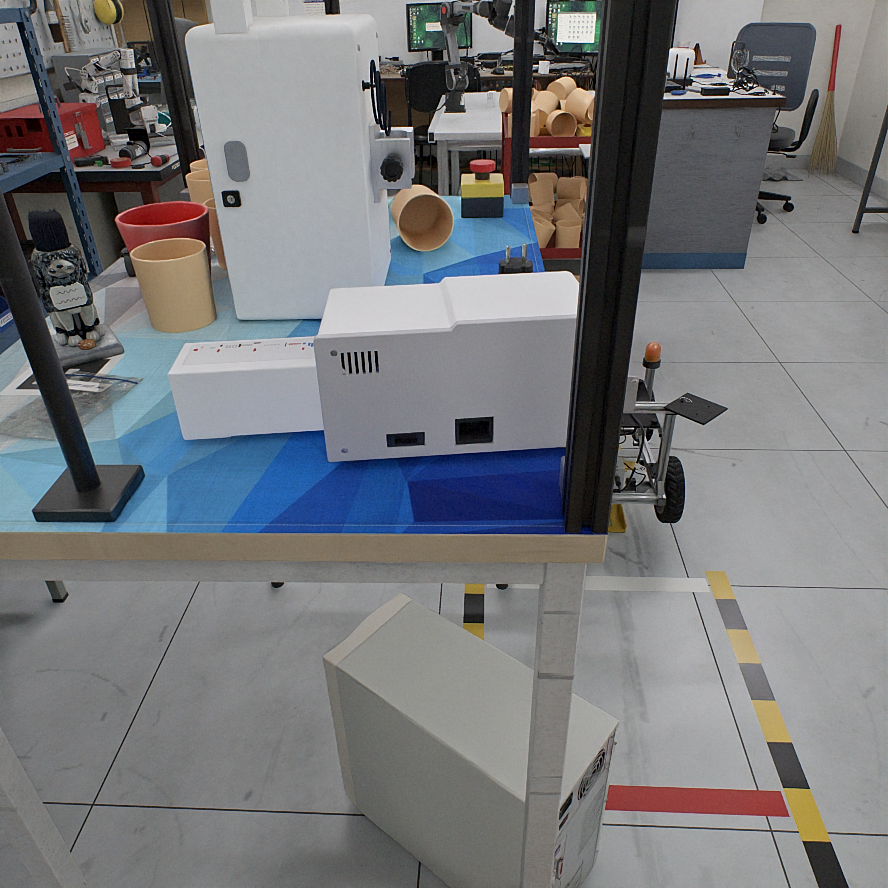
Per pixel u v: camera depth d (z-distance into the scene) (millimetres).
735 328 2996
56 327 756
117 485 552
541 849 752
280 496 556
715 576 1779
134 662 1594
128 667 1582
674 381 2623
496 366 542
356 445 566
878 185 4649
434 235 1074
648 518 1973
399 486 564
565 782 929
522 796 915
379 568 548
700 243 3530
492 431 571
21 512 546
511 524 522
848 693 1486
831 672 1531
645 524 1952
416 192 1014
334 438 562
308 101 706
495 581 552
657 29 344
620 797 1309
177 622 1690
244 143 728
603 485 488
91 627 1683
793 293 3302
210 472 585
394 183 798
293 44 680
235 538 524
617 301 419
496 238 1084
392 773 1130
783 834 1248
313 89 701
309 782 1347
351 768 1229
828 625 1640
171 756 1399
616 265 413
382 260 889
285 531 521
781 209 4441
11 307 466
